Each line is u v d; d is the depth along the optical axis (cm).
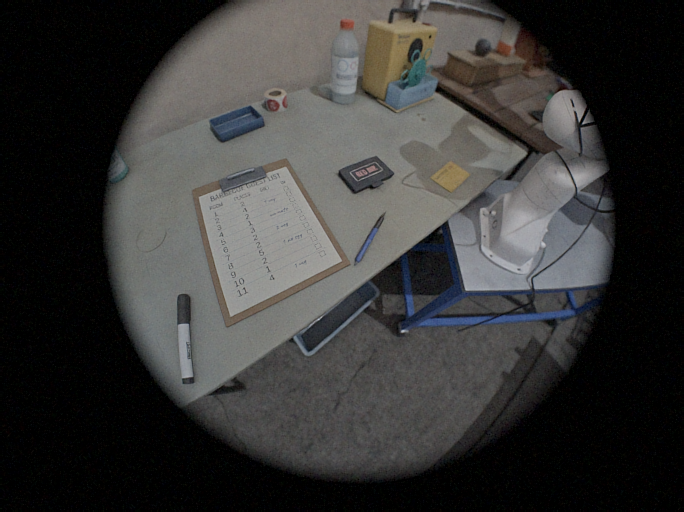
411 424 82.6
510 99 92.8
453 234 57.7
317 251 40.6
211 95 60.9
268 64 65.3
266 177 49.4
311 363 92.4
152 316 31.2
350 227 44.9
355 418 82.3
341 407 84.1
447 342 102.6
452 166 58.9
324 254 40.4
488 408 86.9
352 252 41.8
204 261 37.7
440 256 128.7
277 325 33.5
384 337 101.7
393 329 104.1
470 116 76.9
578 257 58.0
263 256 39.0
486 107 83.4
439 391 90.5
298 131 60.8
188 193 45.4
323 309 35.7
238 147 55.0
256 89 68.7
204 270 36.8
